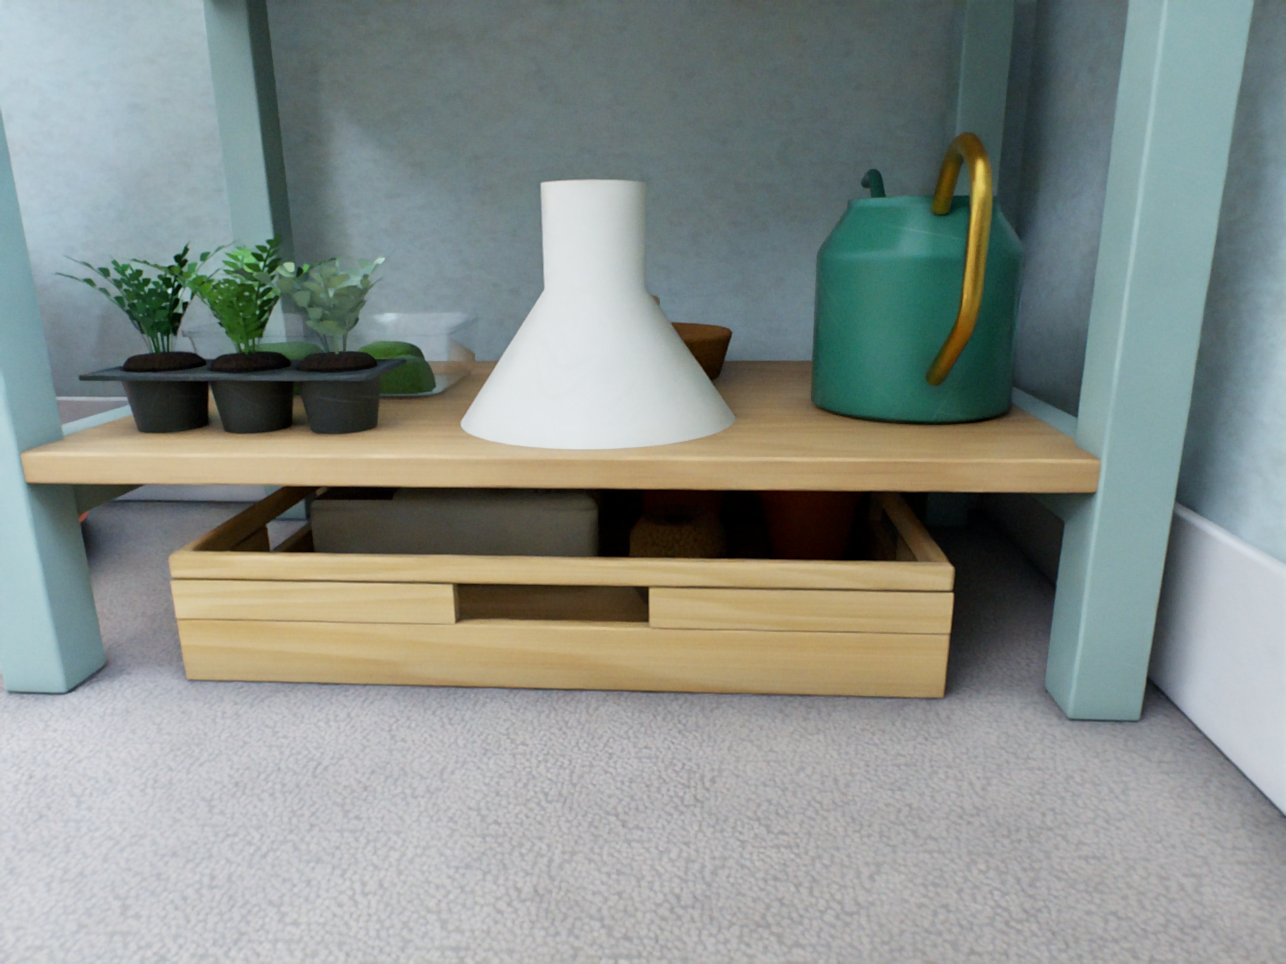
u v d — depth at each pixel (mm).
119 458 427
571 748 410
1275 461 378
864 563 436
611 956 292
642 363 446
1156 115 355
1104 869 329
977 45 614
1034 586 591
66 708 450
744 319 730
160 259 749
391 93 701
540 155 706
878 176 617
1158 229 366
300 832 355
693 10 670
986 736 417
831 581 437
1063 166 604
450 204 721
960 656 495
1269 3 384
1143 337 378
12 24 706
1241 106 404
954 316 451
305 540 599
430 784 385
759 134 691
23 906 317
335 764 400
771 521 593
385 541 566
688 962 289
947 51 666
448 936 301
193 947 298
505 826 357
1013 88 670
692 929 303
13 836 354
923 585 434
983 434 447
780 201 703
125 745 417
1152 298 374
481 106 699
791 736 418
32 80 717
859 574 435
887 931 301
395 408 530
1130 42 372
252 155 666
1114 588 409
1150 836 347
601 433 428
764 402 537
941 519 706
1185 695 430
